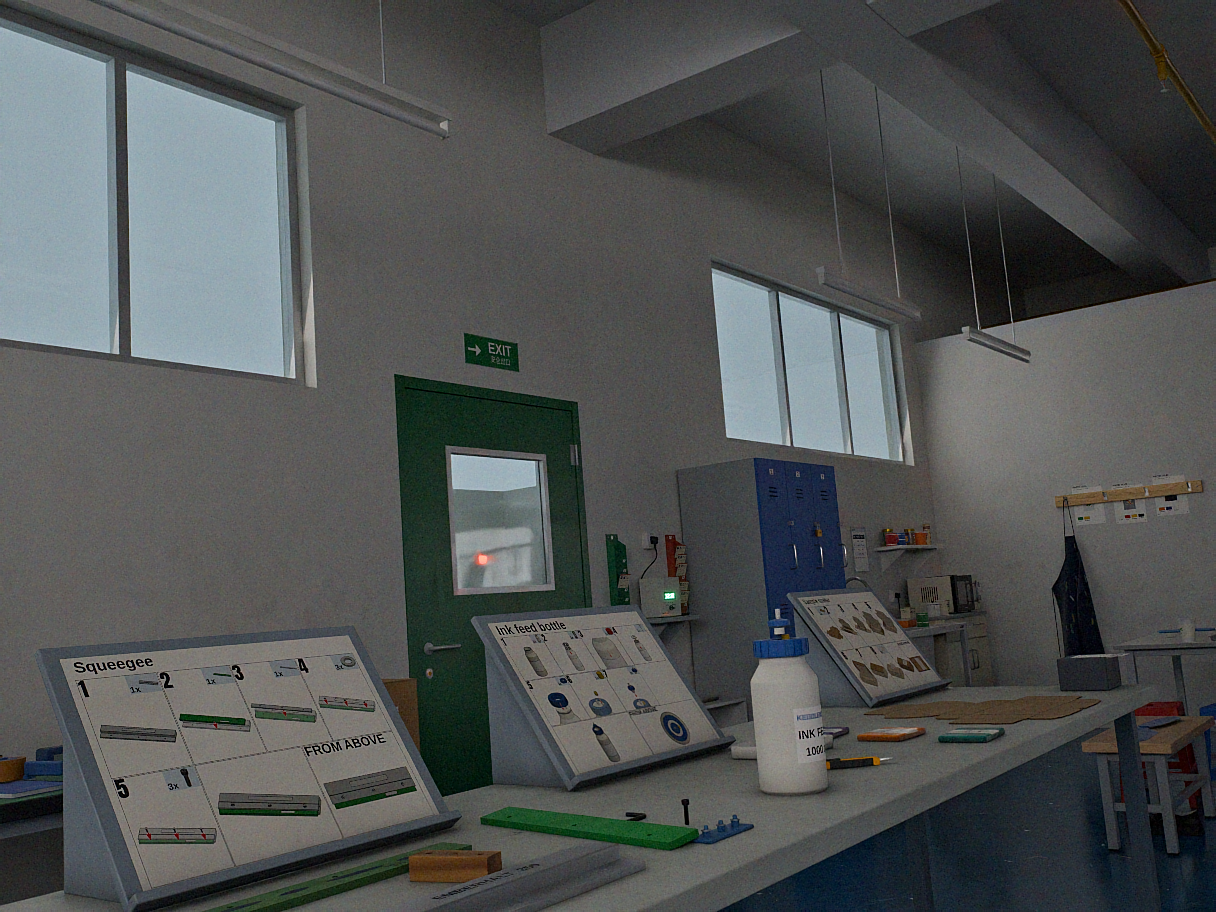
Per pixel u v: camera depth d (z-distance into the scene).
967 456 9.003
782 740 1.574
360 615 4.388
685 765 1.930
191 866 1.225
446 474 4.864
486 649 1.910
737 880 1.177
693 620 6.123
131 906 1.148
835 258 8.336
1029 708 2.355
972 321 10.545
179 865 1.217
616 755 1.859
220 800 1.306
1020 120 6.340
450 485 4.868
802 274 7.866
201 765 1.324
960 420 9.056
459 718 4.721
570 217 5.832
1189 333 8.081
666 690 2.091
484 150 5.369
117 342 3.836
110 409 3.698
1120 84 7.064
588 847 1.215
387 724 1.559
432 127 3.538
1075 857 4.576
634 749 1.901
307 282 4.456
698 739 2.043
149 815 1.237
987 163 6.628
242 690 1.442
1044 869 4.426
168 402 3.867
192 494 3.889
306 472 4.282
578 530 5.519
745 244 7.275
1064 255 10.784
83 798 1.281
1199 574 7.944
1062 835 4.975
